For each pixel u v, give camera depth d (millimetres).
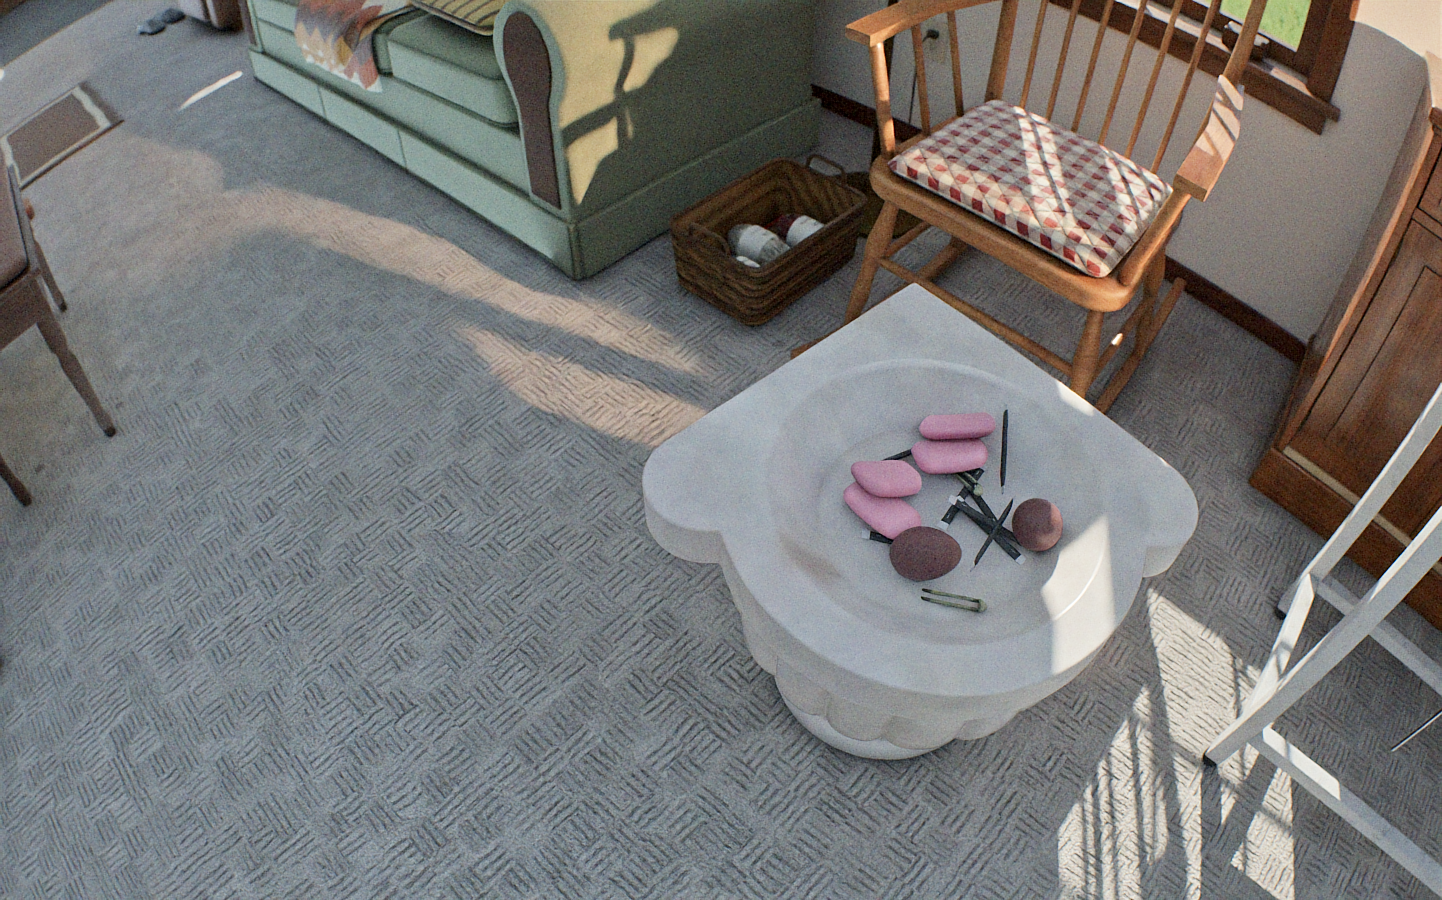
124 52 3215
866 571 933
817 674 828
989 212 1205
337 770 1099
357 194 2055
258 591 1290
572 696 1194
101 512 1384
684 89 1682
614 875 1023
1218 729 1120
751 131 1917
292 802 1059
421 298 1764
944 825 1062
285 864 995
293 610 1270
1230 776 1066
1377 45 1106
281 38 2288
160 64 2972
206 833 1008
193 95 2651
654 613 1285
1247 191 1543
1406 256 959
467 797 1087
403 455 1483
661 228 1864
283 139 2305
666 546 941
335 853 1015
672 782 1112
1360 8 1089
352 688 1187
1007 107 1420
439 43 1669
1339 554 1079
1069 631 806
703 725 1168
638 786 1107
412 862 1018
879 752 1111
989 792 1089
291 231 1961
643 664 1230
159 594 1273
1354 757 1052
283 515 1393
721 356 1640
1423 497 1121
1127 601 825
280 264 1871
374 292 1783
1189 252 1749
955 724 872
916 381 1055
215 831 1012
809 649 804
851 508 969
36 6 4842
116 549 1330
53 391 1610
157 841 985
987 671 781
